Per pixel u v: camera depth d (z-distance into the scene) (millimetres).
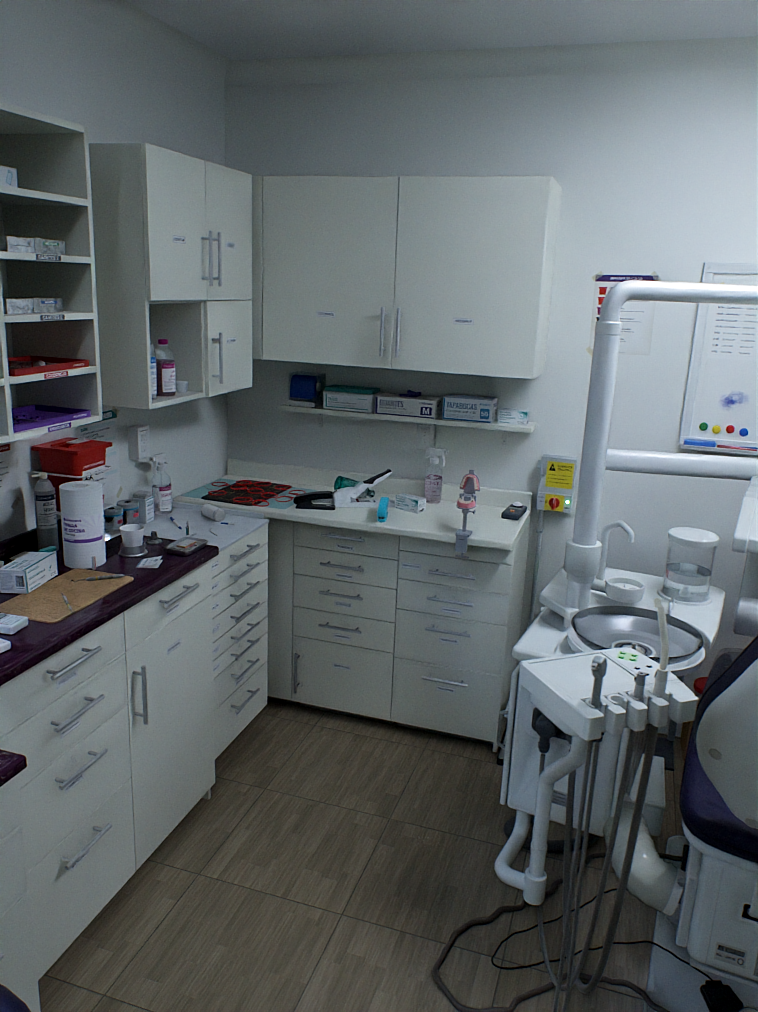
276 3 2428
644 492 3068
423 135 3003
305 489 3373
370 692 3173
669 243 2835
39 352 2253
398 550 2990
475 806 2759
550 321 3023
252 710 3039
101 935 2160
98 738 2057
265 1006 1969
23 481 2393
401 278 2836
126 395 2484
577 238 2924
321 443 3433
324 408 3242
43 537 2359
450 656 3027
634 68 2738
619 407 3021
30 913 1748
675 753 3126
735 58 2638
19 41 2179
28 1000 1778
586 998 2027
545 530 3222
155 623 2249
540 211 2642
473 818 2696
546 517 3208
